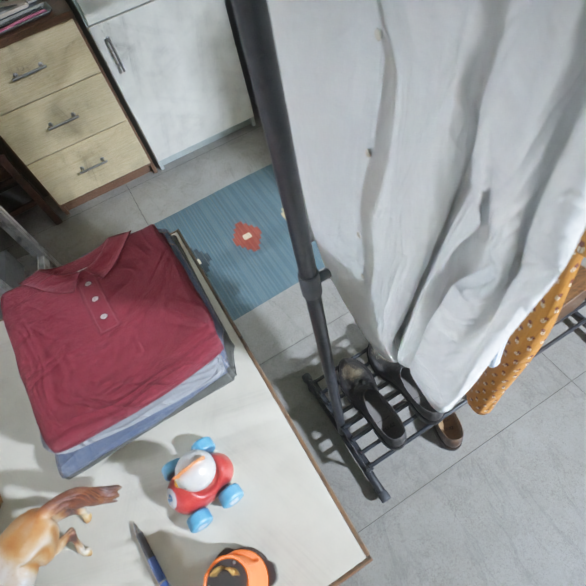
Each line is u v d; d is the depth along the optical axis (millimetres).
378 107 420
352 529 502
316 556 492
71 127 1730
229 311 1585
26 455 606
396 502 1174
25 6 1504
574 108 218
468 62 242
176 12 1634
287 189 432
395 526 1144
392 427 1108
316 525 509
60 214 2017
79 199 2013
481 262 398
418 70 323
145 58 1692
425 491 1179
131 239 706
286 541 504
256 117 2222
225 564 438
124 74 1694
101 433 542
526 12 211
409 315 590
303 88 476
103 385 553
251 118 2146
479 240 375
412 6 276
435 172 312
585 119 187
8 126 1611
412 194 350
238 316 1571
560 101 206
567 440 1200
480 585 1051
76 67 1592
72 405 535
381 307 571
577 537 1076
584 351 1329
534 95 210
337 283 751
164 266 654
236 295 1621
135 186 2054
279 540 506
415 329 519
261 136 2131
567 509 1112
